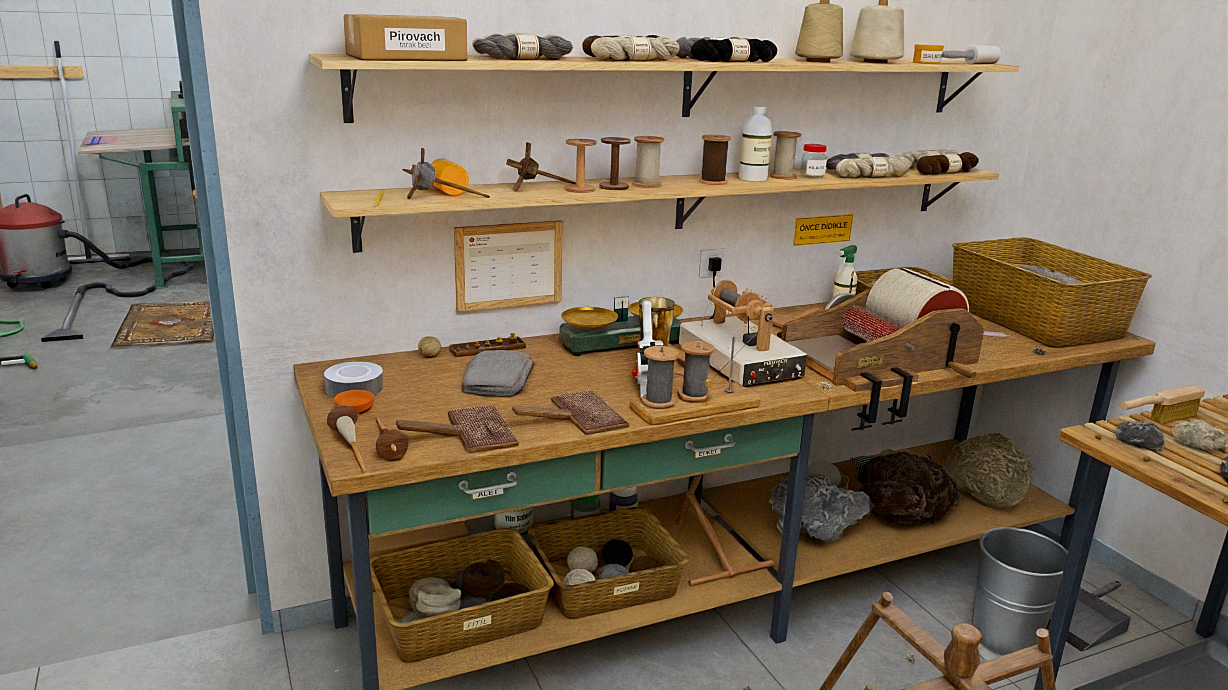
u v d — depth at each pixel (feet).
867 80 9.162
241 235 7.234
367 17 6.440
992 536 8.826
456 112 7.596
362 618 6.677
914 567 9.908
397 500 6.446
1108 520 10.012
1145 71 9.024
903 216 9.959
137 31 18.702
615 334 8.220
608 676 8.145
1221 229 8.533
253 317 7.489
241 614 8.760
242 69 6.837
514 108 7.786
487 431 6.597
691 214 8.856
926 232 10.175
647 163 7.943
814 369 8.031
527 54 7.149
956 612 9.195
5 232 16.795
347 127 7.284
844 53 8.944
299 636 8.494
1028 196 10.469
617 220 8.550
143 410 12.707
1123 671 8.225
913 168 9.445
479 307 8.218
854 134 9.322
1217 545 8.927
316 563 8.484
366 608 6.662
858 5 8.824
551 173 8.123
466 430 6.599
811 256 9.630
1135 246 9.341
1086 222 9.824
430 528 8.290
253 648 8.318
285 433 7.936
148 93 19.157
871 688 2.840
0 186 18.645
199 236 19.248
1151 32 8.922
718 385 7.452
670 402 7.015
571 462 6.944
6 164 18.559
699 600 8.144
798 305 9.767
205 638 8.421
